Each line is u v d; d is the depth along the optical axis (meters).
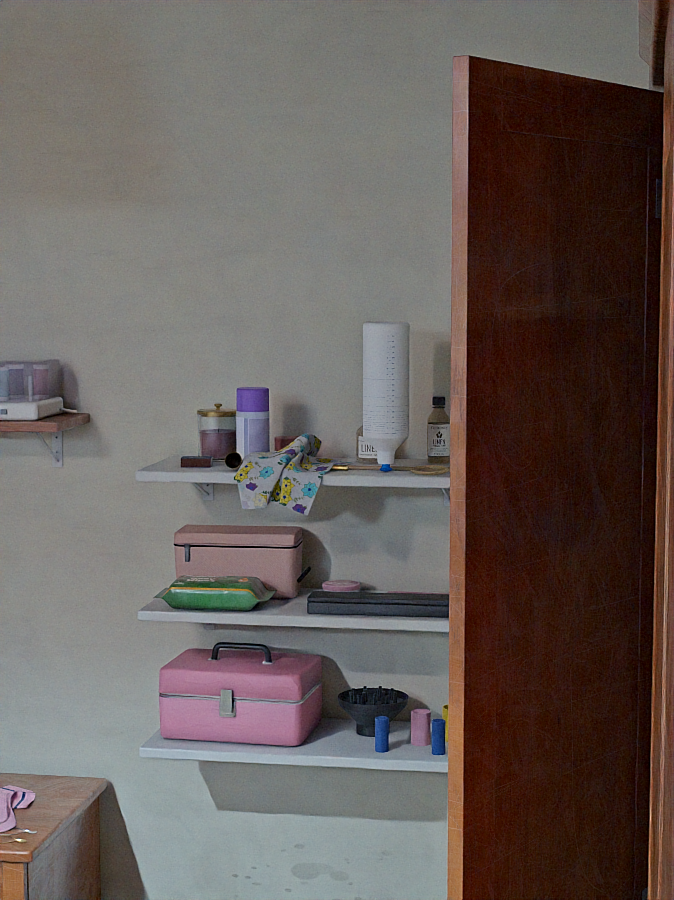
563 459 1.817
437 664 3.396
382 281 3.329
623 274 1.912
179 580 3.218
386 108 3.290
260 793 3.488
